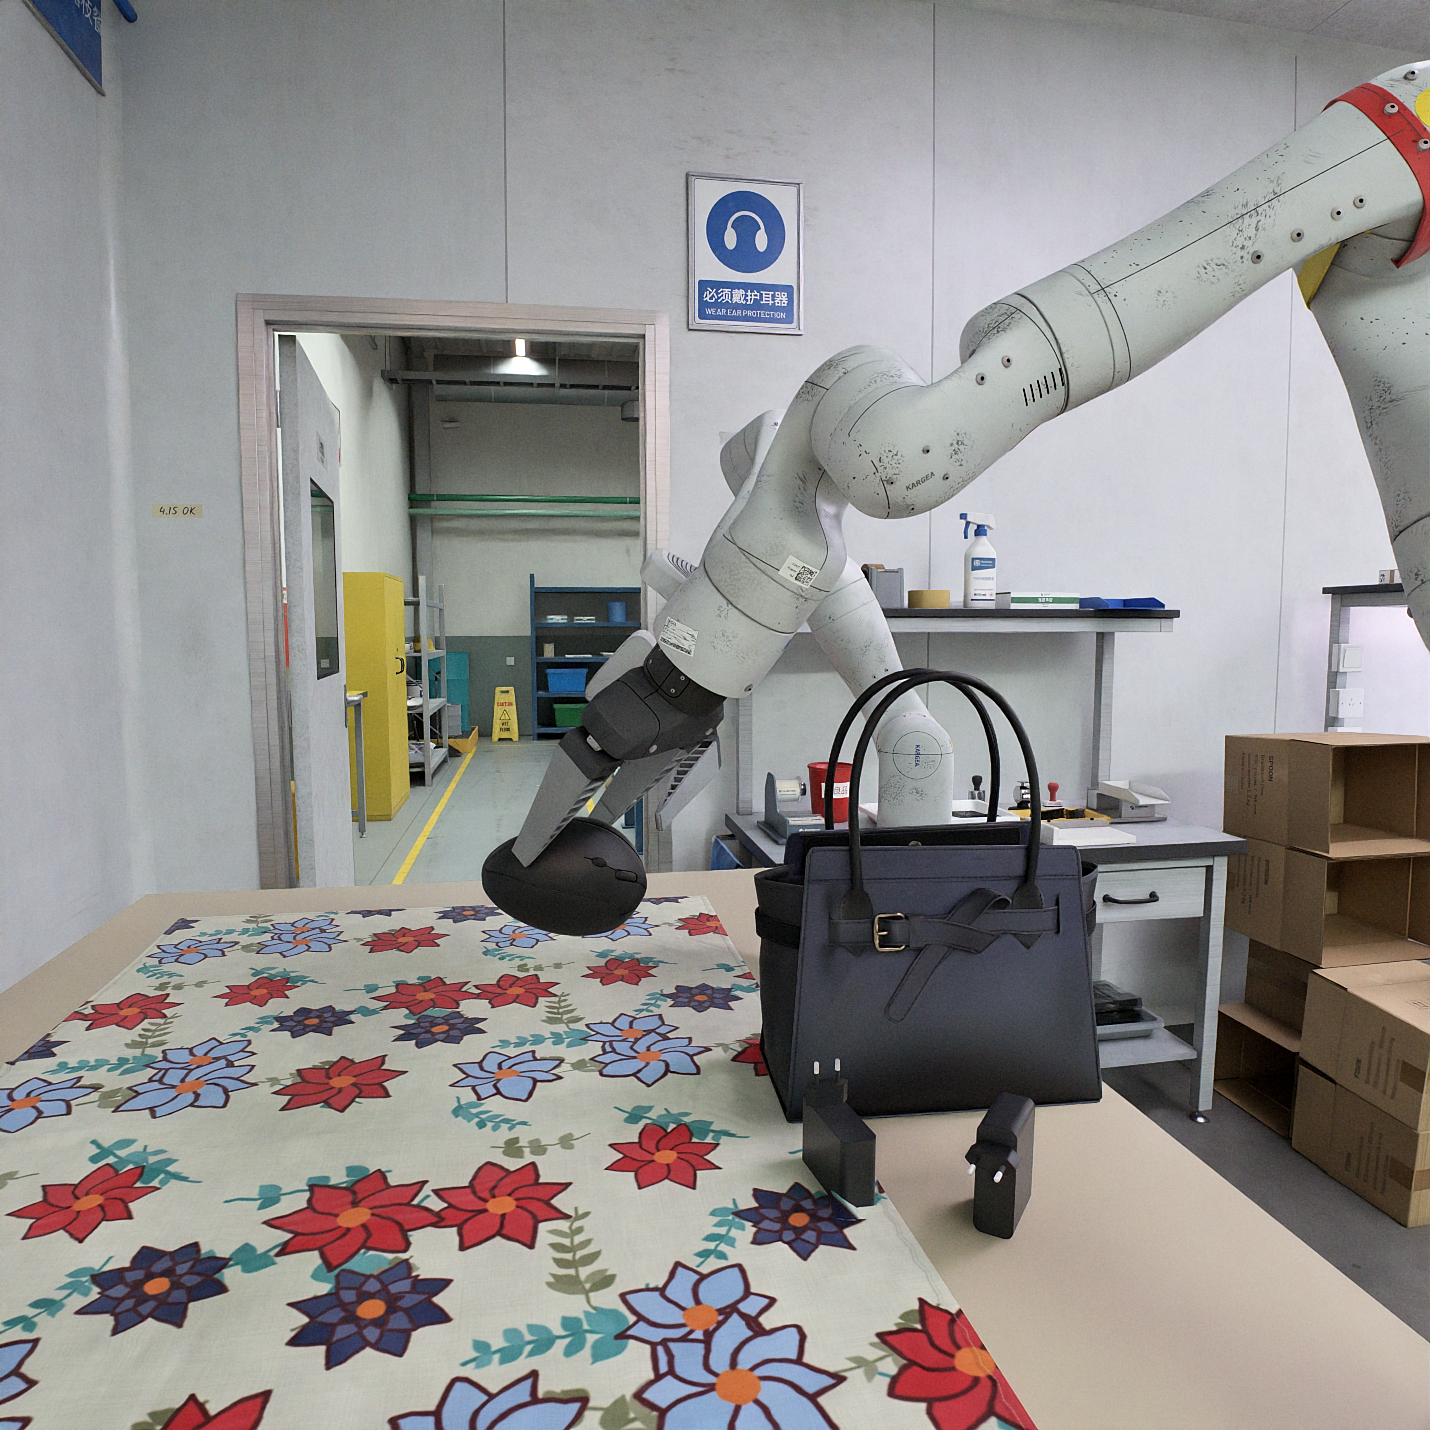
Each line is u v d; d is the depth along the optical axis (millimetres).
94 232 2287
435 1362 567
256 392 2447
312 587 2791
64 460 2145
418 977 1216
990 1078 867
